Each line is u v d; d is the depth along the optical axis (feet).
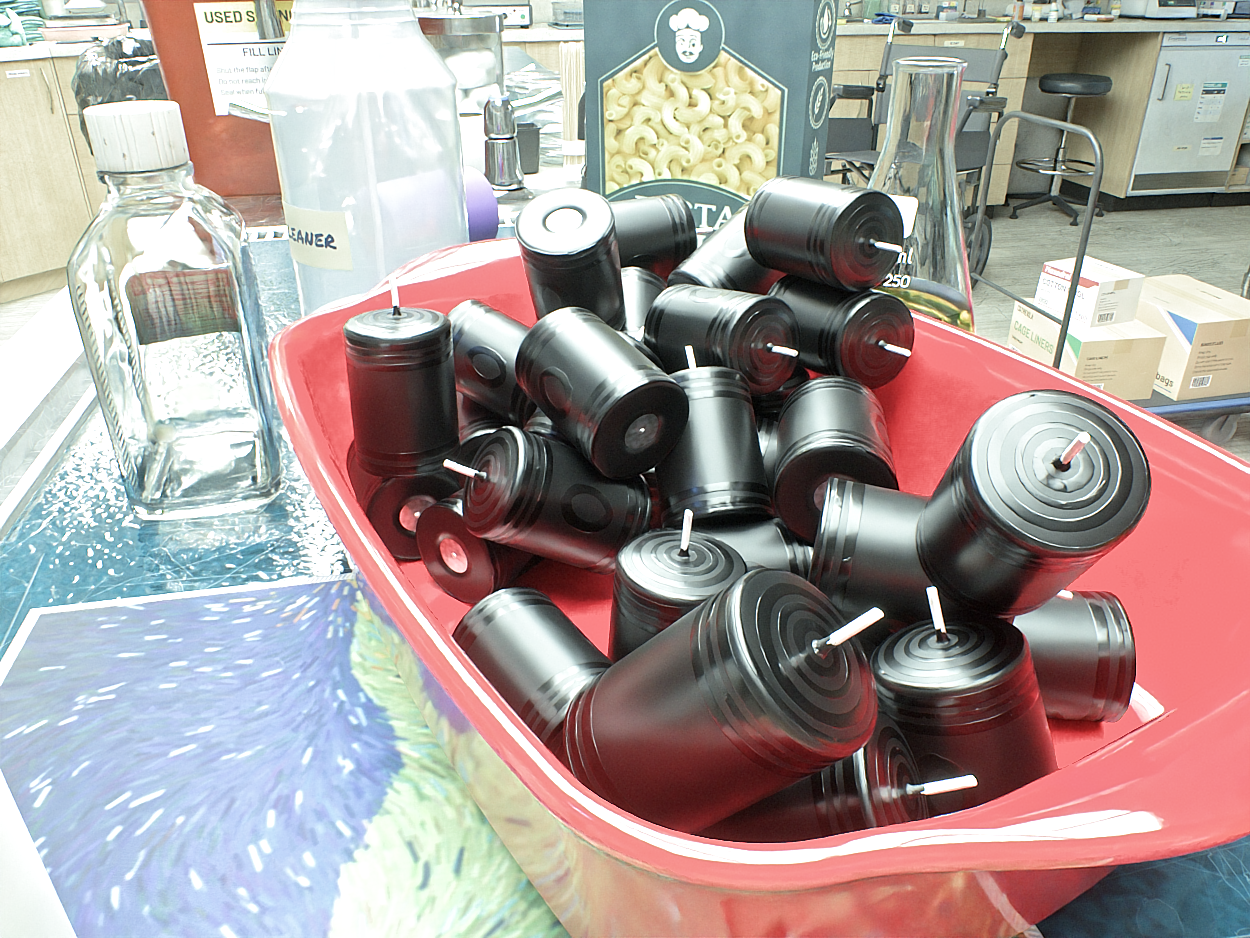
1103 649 0.790
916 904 0.517
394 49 1.286
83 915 0.714
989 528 0.579
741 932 0.494
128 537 1.206
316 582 1.106
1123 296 7.686
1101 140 15.880
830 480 0.785
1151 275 12.660
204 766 0.850
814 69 1.539
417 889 0.735
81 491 1.314
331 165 1.303
